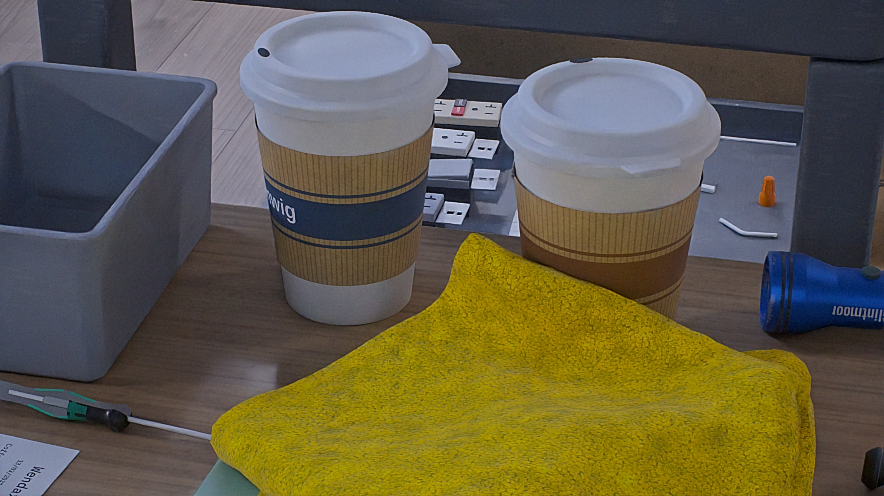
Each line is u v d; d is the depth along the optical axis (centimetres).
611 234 81.1
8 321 84.8
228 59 303.5
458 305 84.7
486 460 72.0
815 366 87.3
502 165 160.4
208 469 80.4
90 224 97.8
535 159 80.2
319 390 80.7
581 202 80.6
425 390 80.4
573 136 79.4
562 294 81.6
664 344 80.8
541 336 82.8
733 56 169.8
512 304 82.8
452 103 163.2
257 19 317.3
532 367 82.0
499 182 157.8
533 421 74.7
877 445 82.1
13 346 85.5
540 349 82.7
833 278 88.3
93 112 97.1
